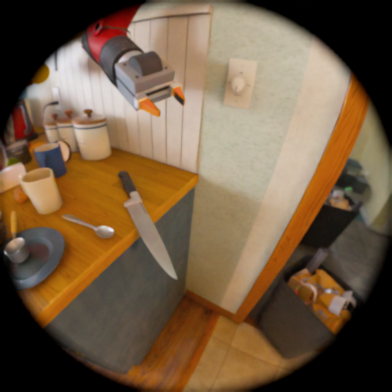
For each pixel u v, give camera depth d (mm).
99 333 396
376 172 1954
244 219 623
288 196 506
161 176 579
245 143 492
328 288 735
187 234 765
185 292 1140
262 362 834
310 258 876
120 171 546
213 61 422
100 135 603
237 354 872
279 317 810
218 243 749
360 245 1601
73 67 634
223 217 665
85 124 554
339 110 348
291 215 530
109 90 610
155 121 585
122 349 551
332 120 365
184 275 969
